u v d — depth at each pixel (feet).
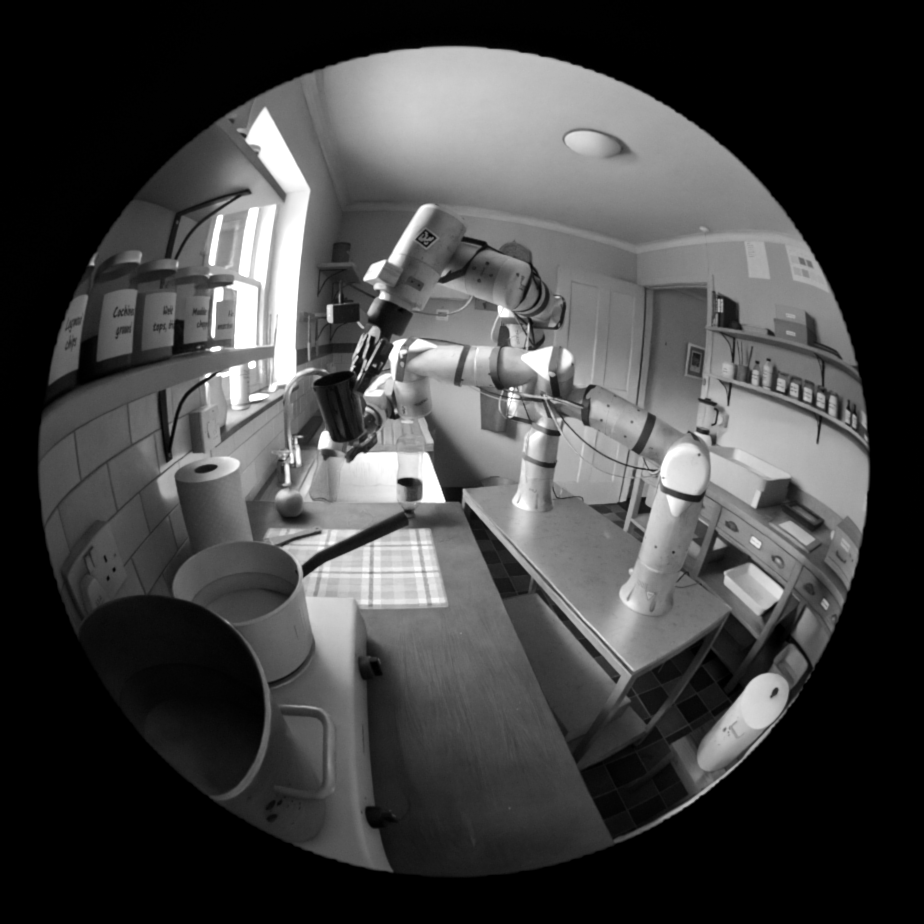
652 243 7.929
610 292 8.791
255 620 0.988
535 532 3.957
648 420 2.656
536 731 1.236
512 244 8.303
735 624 4.766
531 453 4.324
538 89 2.348
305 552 2.439
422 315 8.715
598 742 3.099
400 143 4.359
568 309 8.782
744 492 4.494
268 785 0.378
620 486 10.738
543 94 2.468
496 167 5.290
